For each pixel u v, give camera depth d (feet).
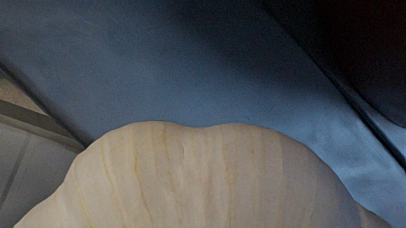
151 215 0.274
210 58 0.628
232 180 0.278
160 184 0.282
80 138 0.619
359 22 0.564
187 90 0.629
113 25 0.602
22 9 0.582
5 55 0.587
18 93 3.404
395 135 0.676
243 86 0.641
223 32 0.626
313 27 0.634
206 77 0.631
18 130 1.057
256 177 0.279
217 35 0.625
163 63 0.619
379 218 0.316
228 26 0.626
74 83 0.605
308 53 0.643
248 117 0.648
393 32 0.523
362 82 0.615
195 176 0.284
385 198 0.700
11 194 1.071
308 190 0.282
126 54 0.610
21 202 1.078
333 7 0.595
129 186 0.282
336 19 0.597
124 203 0.278
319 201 0.283
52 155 1.074
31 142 1.062
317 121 0.665
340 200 0.291
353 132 0.676
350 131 0.675
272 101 0.650
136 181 0.282
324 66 0.645
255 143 0.293
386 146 0.688
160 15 0.610
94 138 0.619
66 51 0.597
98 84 0.610
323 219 0.279
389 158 0.691
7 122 1.065
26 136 1.059
